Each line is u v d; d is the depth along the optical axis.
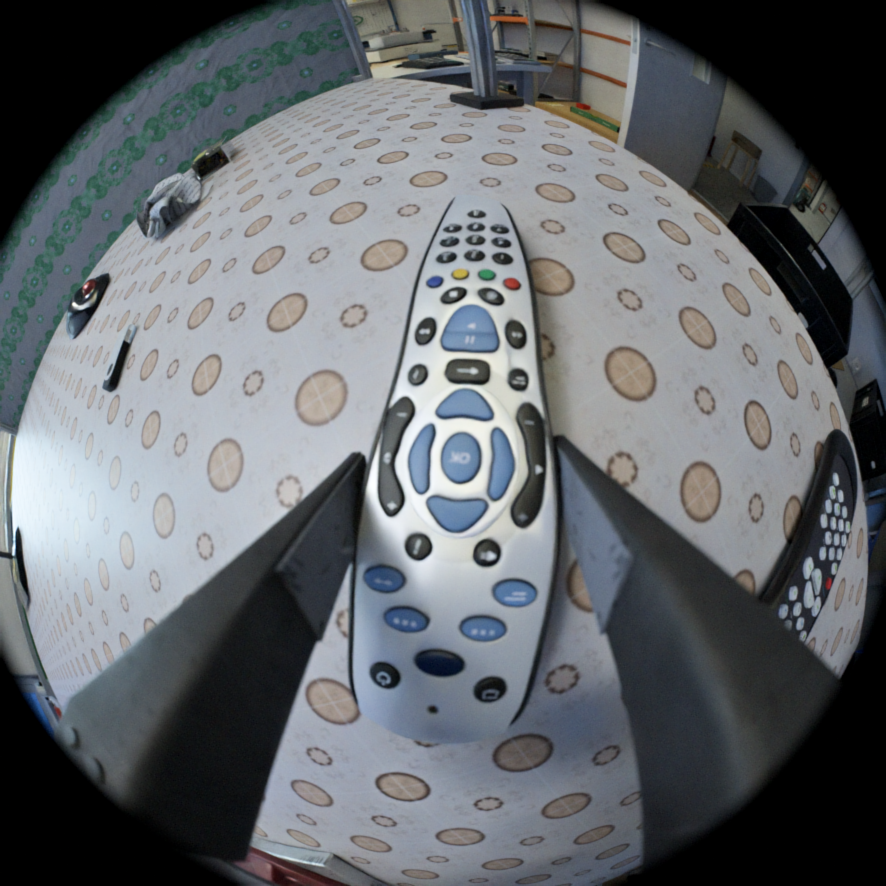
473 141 0.165
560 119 0.171
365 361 0.126
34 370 0.317
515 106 0.185
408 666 0.073
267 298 0.146
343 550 0.077
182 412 0.139
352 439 0.120
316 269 0.145
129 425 0.148
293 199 0.172
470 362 0.088
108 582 0.126
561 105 1.122
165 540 0.124
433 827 0.071
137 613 0.118
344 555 0.078
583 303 0.119
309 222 0.159
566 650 0.091
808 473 0.081
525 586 0.074
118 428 0.151
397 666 0.073
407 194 0.152
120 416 0.153
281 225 0.164
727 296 0.110
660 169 0.871
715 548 0.088
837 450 0.060
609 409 0.108
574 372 0.113
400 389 0.092
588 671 0.087
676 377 0.106
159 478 0.133
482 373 0.087
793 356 0.094
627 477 0.102
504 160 0.153
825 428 0.080
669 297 0.114
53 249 0.174
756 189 0.952
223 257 0.168
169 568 0.120
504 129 0.168
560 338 0.117
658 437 0.103
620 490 0.058
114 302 0.210
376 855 0.063
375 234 0.145
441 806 0.076
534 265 0.127
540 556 0.077
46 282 0.212
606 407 0.108
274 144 0.233
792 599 0.055
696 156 0.731
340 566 0.074
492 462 0.089
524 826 0.065
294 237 0.157
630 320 0.115
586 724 0.081
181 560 0.120
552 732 0.082
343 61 0.248
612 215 0.130
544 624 0.073
